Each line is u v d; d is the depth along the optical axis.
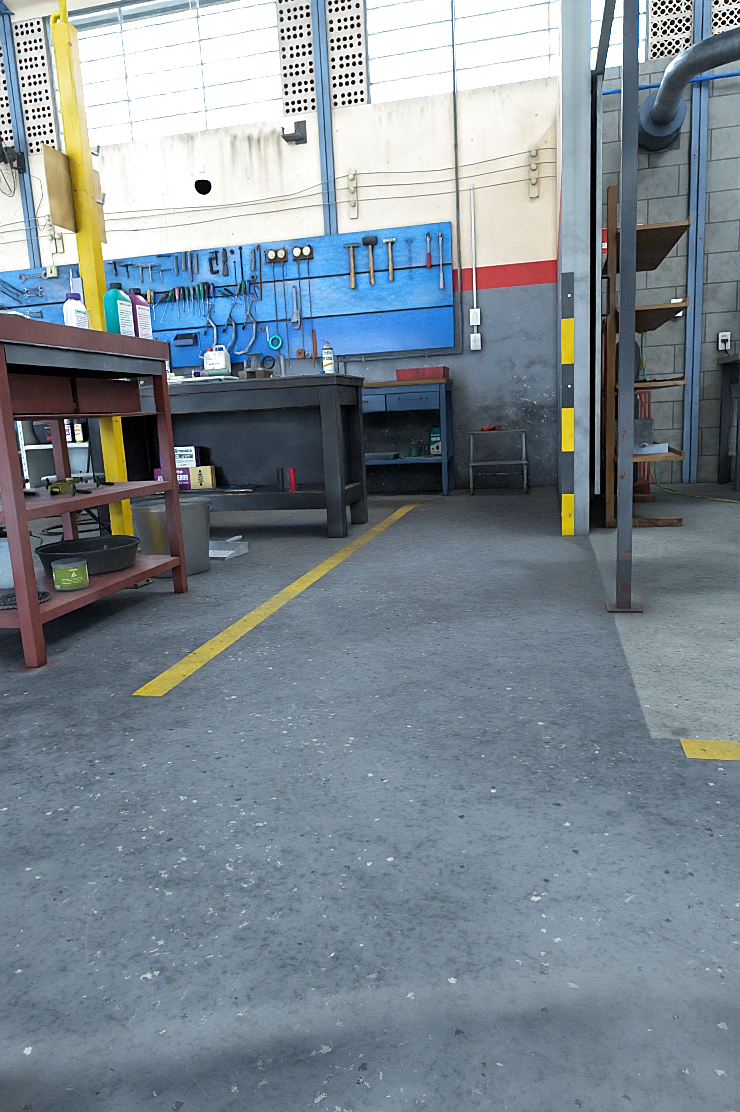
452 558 3.207
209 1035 0.775
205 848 1.116
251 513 5.144
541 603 2.400
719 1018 0.762
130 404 2.622
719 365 5.385
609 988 0.809
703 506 4.344
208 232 6.055
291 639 2.152
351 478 4.321
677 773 1.265
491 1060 0.727
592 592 2.505
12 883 1.055
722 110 5.080
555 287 5.536
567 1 3.190
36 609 2.007
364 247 5.742
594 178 3.554
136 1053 0.757
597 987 0.811
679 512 4.164
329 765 1.361
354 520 4.370
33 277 6.413
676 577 2.653
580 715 1.521
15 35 6.112
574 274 3.390
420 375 5.487
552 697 1.623
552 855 1.053
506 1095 0.689
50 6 5.996
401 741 1.445
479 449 5.891
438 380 5.421
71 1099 0.709
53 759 1.447
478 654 1.933
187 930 0.937
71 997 0.837
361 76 5.567
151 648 2.137
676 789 1.213
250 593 2.754
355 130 5.646
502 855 1.059
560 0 3.423
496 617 2.266
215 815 1.209
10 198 6.393
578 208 3.334
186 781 1.329
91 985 0.853
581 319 3.420
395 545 3.597
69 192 2.691
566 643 1.985
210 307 6.079
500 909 0.945
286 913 0.960
